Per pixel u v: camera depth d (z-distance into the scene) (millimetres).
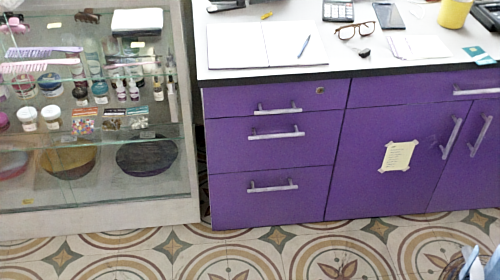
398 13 1462
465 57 1301
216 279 1668
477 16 1442
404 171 1611
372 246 1769
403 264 1715
